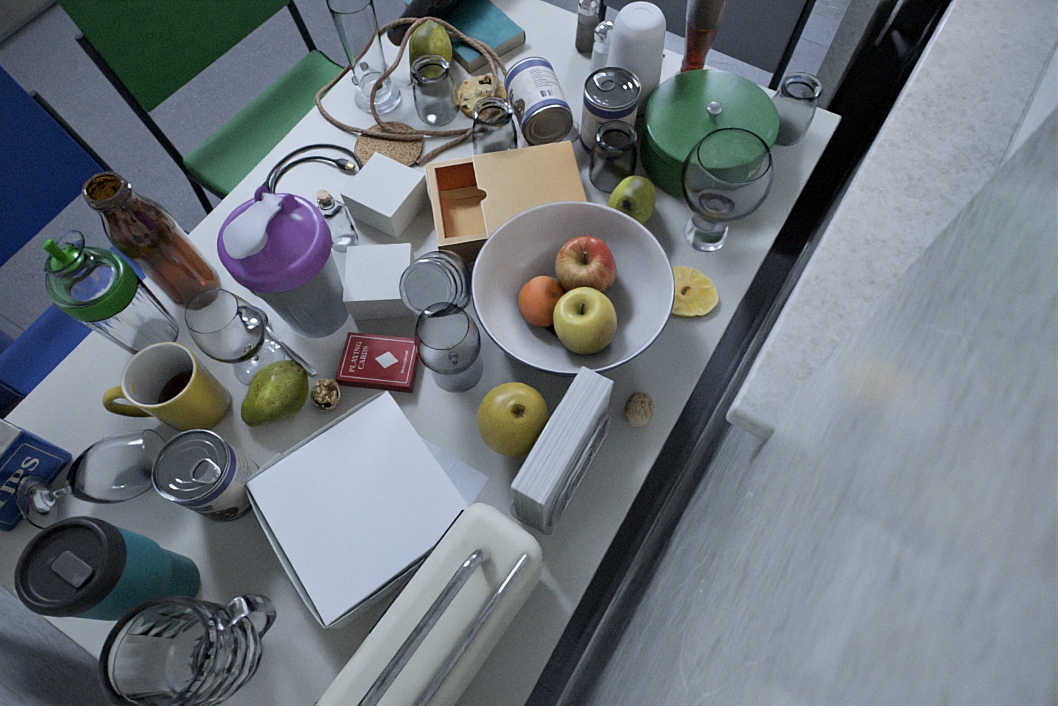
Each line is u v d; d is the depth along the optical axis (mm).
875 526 166
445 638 553
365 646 556
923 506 145
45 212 1147
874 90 2005
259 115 1416
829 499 219
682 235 907
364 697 506
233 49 2133
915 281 273
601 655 861
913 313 247
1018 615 95
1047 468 108
